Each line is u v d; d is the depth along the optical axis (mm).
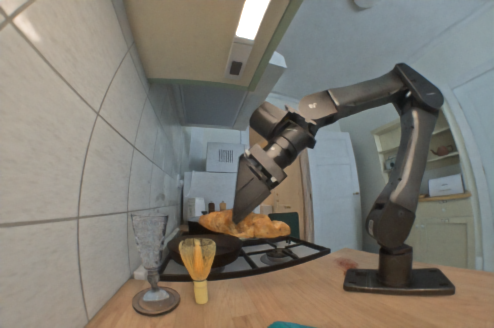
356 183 2017
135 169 304
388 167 1547
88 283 104
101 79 144
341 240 1797
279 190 3158
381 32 974
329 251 394
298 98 2378
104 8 97
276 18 195
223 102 725
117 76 182
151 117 386
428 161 1018
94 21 93
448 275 98
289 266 348
